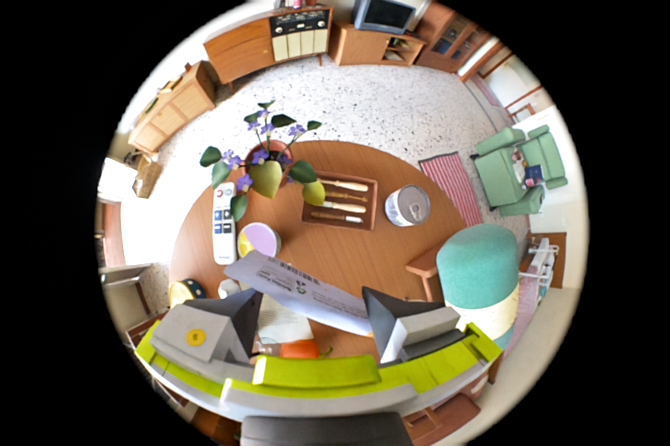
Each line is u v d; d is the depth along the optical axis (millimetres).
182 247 279
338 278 330
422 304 86
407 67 1273
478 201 1286
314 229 327
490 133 1427
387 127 1170
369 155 348
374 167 348
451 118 1299
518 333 835
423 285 355
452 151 1250
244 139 1013
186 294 234
